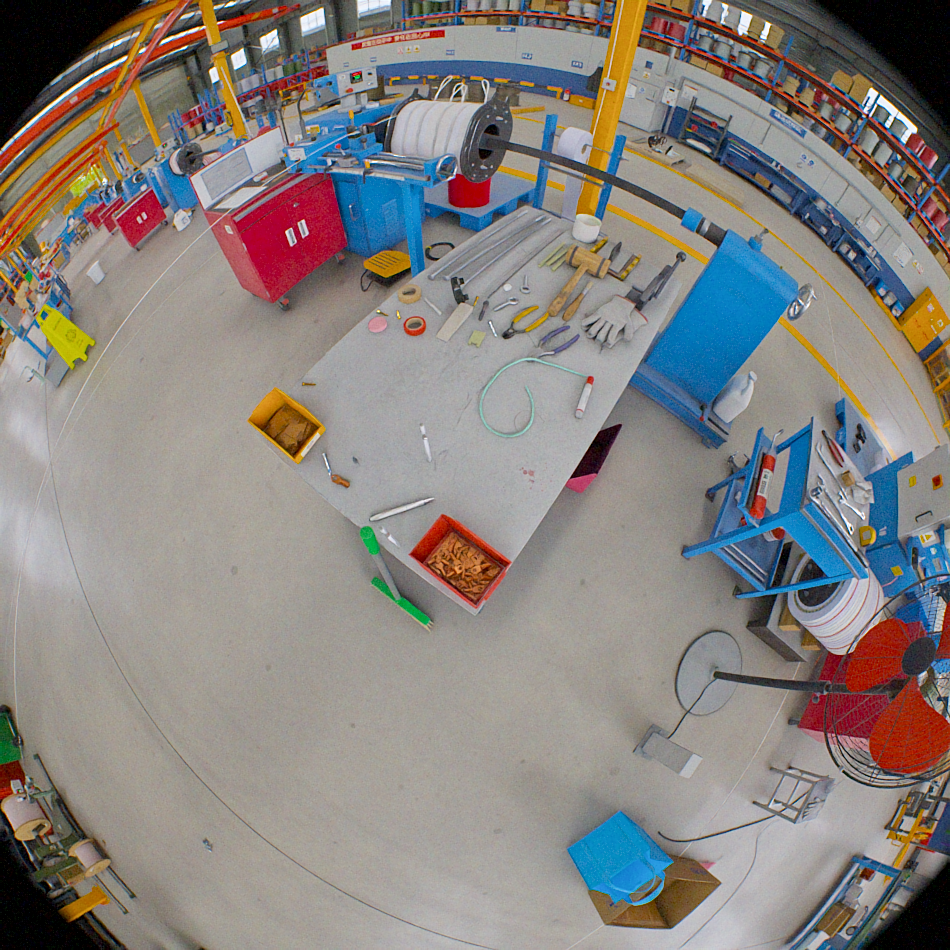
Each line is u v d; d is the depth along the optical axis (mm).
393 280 1975
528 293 940
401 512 734
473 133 1019
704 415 1633
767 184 3657
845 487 810
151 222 2393
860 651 526
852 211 2515
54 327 1279
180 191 2374
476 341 867
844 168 1811
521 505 748
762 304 997
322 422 791
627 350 892
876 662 437
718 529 1331
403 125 1071
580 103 4567
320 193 1440
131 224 2082
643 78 2907
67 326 1470
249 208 1131
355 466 761
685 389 1652
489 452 781
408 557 707
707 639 1398
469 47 3869
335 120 1030
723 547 1328
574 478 1506
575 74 3922
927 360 2925
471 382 834
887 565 1044
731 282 1030
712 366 1426
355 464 762
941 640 229
